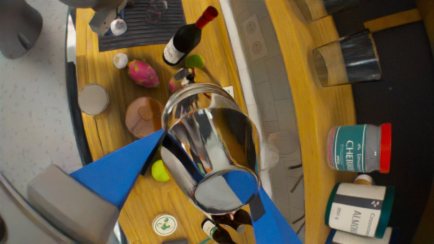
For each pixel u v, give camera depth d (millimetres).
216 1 686
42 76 407
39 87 400
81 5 175
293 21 202
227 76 737
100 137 454
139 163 56
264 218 76
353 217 181
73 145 472
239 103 734
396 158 274
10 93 317
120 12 375
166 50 528
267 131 655
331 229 251
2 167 269
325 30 281
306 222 241
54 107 437
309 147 222
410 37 190
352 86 361
